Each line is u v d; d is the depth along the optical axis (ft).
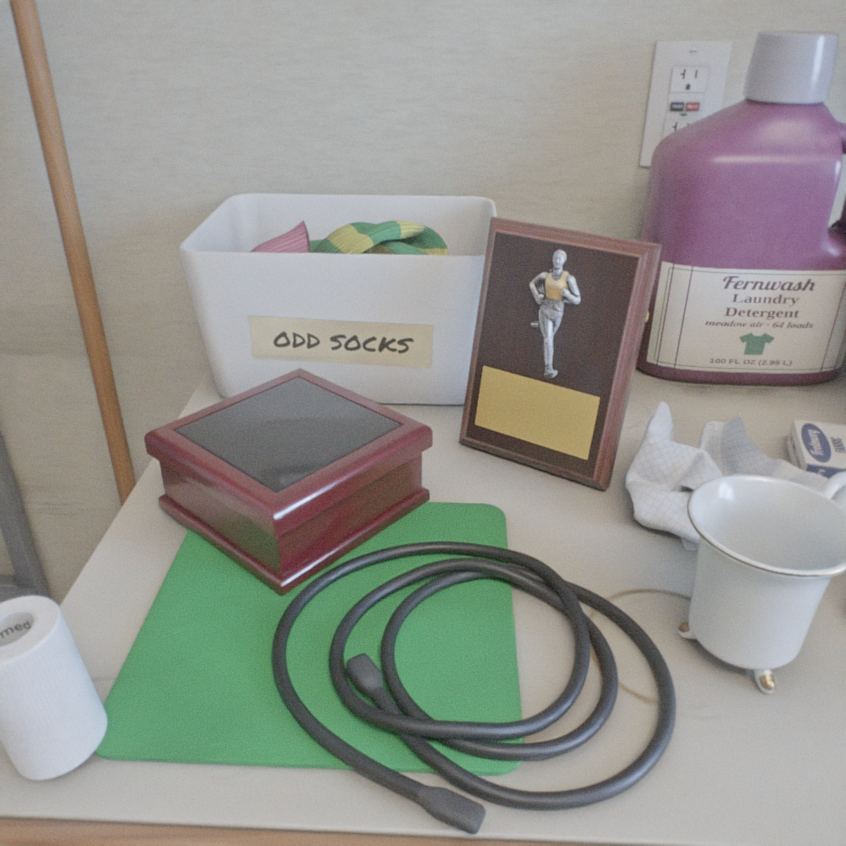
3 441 3.160
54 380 3.092
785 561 1.431
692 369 2.368
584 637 1.435
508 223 1.863
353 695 1.310
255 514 1.501
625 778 1.198
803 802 1.193
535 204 2.671
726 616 1.329
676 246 2.219
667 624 1.517
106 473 3.301
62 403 3.143
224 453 1.636
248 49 2.474
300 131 2.588
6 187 2.724
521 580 1.567
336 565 1.648
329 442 1.675
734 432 1.833
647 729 1.307
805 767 1.245
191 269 2.065
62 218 2.573
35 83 2.372
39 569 3.464
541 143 2.573
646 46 2.419
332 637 1.470
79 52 2.500
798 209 2.113
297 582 1.580
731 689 1.380
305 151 2.619
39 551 3.529
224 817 1.169
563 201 2.662
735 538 1.452
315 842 1.136
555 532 1.764
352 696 1.308
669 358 2.372
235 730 1.290
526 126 2.549
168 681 1.378
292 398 1.846
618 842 1.141
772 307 2.250
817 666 1.426
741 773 1.236
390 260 2.017
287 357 2.193
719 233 2.163
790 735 1.297
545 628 1.507
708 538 1.272
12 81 2.552
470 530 1.752
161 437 1.694
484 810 1.146
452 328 2.120
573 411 1.863
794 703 1.354
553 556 1.692
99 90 2.554
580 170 2.609
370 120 2.562
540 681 1.394
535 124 2.545
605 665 1.394
